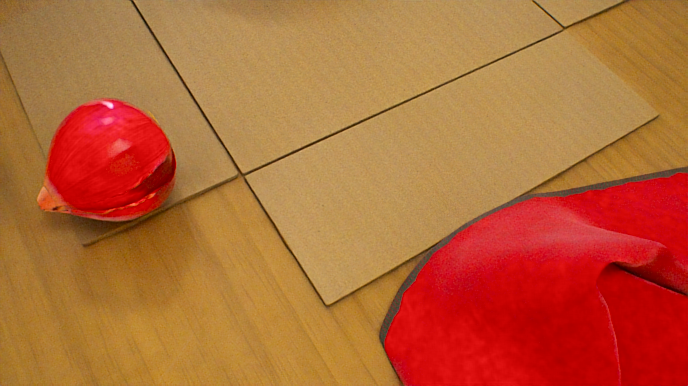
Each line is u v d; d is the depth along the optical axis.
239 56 0.291
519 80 0.296
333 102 0.279
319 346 0.216
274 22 0.307
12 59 0.280
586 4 0.334
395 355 0.212
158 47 0.291
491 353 0.200
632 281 0.212
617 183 0.265
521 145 0.272
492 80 0.294
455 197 0.254
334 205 0.247
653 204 0.255
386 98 0.283
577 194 0.260
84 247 0.231
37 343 0.209
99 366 0.206
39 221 0.236
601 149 0.276
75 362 0.206
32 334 0.210
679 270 0.205
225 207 0.246
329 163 0.259
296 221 0.241
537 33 0.317
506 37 0.313
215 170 0.253
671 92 0.303
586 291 0.177
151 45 0.292
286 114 0.273
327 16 0.312
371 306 0.226
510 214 0.240
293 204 0.246
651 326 0.206
